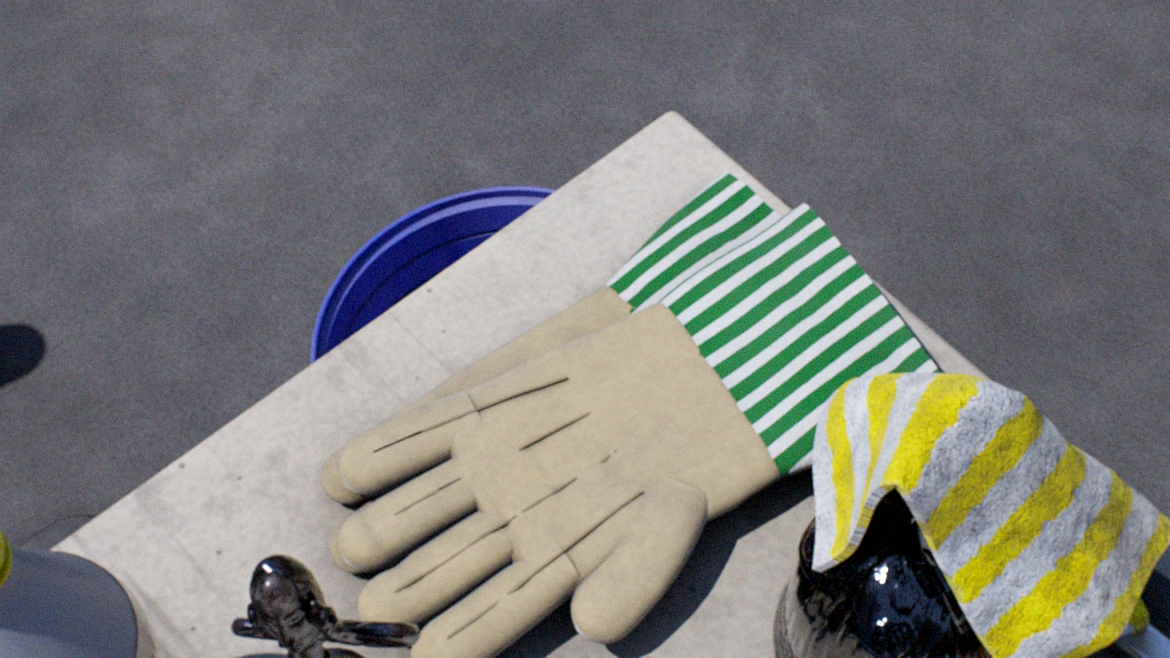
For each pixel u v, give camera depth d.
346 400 0.894
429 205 1.512
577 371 0.858
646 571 0.802
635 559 0.805
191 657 0.832
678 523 0.812
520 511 0.820
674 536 0.809
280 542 0.858
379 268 1.514
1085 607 0.728
